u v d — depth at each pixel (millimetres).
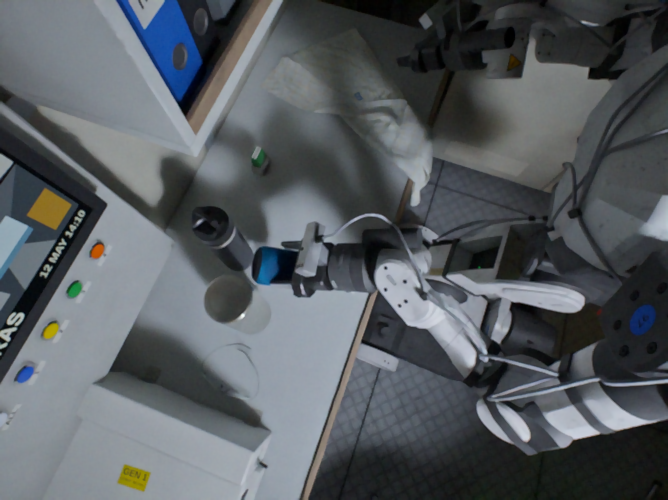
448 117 1503
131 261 638
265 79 1093
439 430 1481
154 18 319
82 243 463
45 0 249
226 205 967
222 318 616
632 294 367
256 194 977
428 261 645
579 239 452
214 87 395
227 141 1028
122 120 385
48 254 419
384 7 1800
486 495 1411
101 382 670
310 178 993
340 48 1129
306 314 880
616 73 720
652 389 345
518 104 1323
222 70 398
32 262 401
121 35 260
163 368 840
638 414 374
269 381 833
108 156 686
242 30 411
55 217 410
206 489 624
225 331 867
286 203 970
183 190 971
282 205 968
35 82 375
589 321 1618
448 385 1534
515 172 1660
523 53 680
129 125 391
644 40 655
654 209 355
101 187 516
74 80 341
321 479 1426
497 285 785
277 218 956
